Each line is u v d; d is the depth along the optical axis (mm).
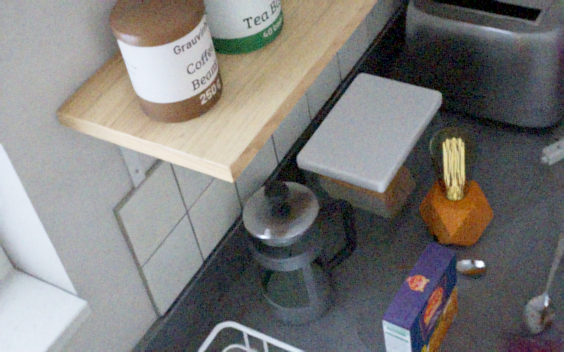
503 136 1455
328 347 1224
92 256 1046
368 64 1532
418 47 1450
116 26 827
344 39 959
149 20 825
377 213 1363
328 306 1262
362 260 1320
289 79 902
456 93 1466
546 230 1307
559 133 1440
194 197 1183
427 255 1142
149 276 1140
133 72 854
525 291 1238
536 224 1317
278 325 1262
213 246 1258
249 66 927
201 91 867
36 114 907
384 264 1309
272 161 1341
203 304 1264
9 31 848
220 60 942
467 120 1494
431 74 1469
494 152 1433
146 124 888
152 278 1147
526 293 1235
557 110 1419
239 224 1293
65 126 934
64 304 1029
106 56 975
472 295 1247
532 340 1182
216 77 883
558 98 1403
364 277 1298
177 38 816
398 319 1081
